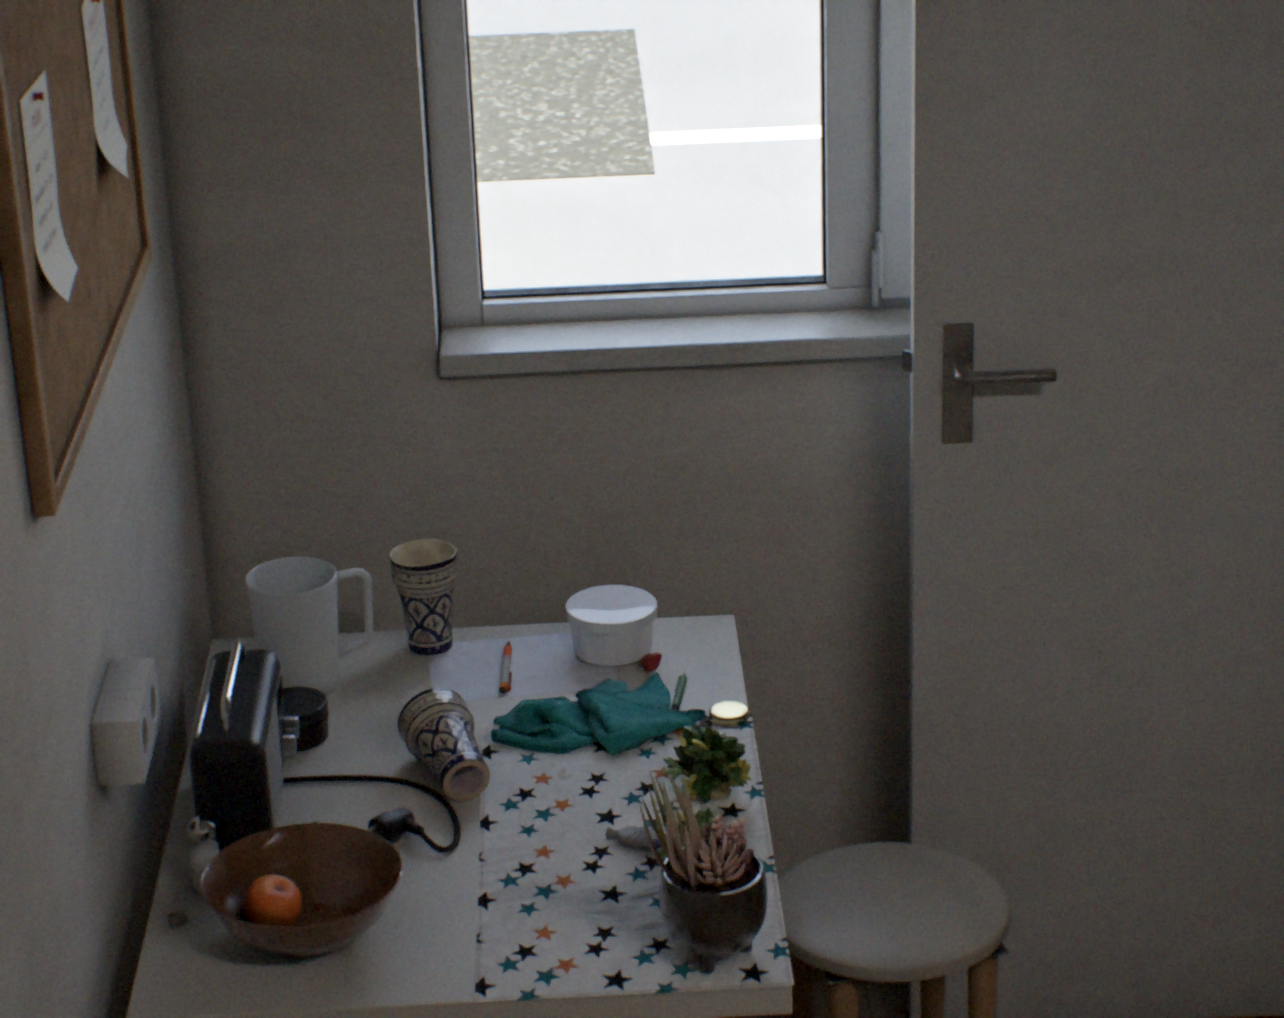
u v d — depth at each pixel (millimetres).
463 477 4053
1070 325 3789
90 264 3126
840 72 3947
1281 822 4091
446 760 3362
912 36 3663
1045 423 3845
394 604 4127
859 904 3708
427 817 3348
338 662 3660
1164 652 3982
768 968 3027
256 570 3636
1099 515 3899
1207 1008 4215
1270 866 4120
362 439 4024
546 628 3801
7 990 2588
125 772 3104
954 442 3848
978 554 3921
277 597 3559
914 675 3993
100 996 3065
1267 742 4040
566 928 3113
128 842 3295
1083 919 4153
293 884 3122
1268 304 3780
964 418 3834
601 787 3398
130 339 3481
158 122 3807
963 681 3998
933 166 3701
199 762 3204
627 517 4089
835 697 4218
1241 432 3852
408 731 3427
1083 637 3972
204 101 3823
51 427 2850
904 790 4285
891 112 3950
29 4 2836
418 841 3297
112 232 3287
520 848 3273
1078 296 3773
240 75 3811
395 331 3963
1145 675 3996
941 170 3703
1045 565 3928
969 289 3768
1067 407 3836
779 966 3030
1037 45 3639
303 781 3430
